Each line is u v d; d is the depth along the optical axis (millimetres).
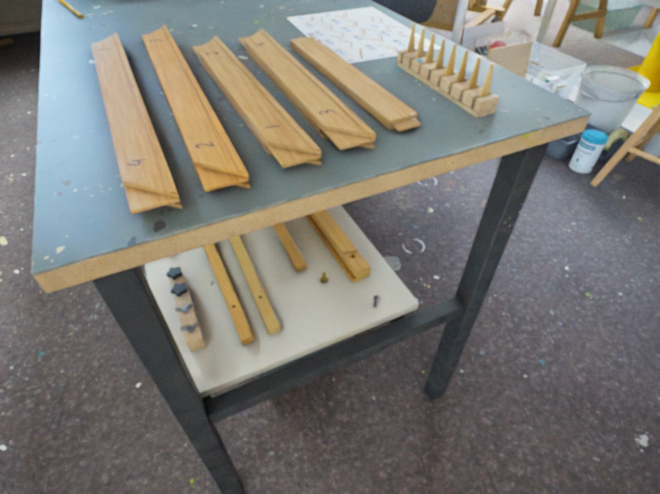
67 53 689
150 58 659
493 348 1208
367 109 538
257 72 633
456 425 1050
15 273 1417
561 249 1499
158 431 1039
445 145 483
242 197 413
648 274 1413
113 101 524
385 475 968
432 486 951
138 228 380
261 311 764
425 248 1502
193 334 710
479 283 764
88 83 605
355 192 444
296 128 471
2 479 962
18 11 3070
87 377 1143
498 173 628
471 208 1664
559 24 3302
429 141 489
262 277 843
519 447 1012
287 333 748
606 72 2075
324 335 745
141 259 379
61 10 861
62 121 524
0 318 1284
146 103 559
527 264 1446
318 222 932
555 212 1646
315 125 503
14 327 1260
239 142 488
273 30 771
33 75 2597
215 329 754
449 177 1816
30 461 989
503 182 624
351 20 811
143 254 377
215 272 833
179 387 565
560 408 1081
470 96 528
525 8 3612
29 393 1111
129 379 1139
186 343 733
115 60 620
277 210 413
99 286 403
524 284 1381
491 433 1036
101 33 759
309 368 718
